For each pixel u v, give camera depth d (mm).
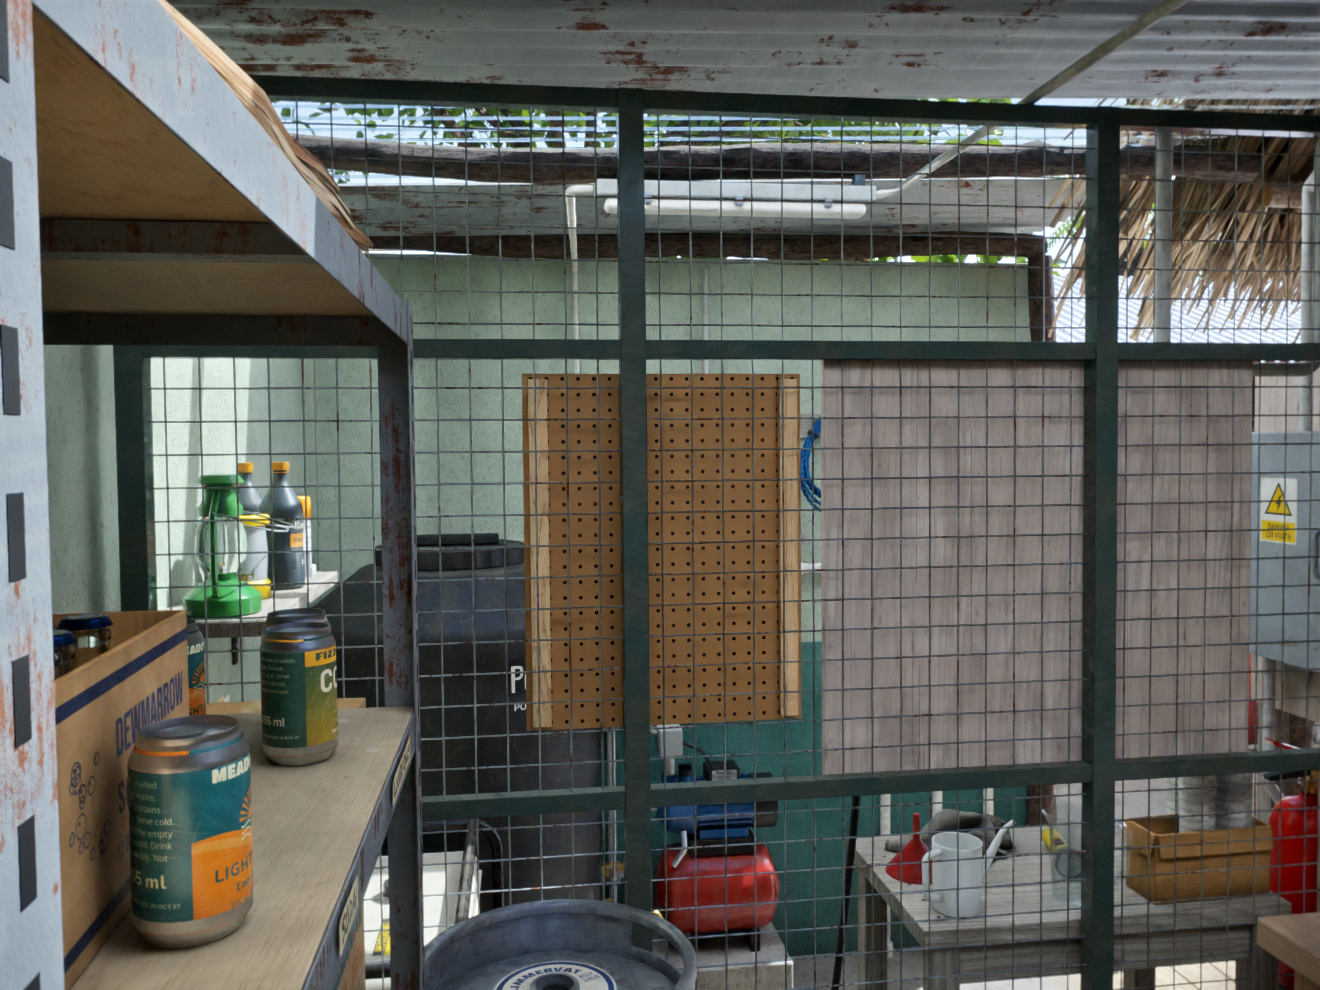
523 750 2573
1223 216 2640
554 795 1666
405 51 1740
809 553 3449
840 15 1678
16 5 245
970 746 1800
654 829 3409
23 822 242
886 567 1744
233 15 1561
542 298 3296
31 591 248
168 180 560
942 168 2360
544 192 2697
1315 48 1897
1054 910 1809
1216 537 1849
